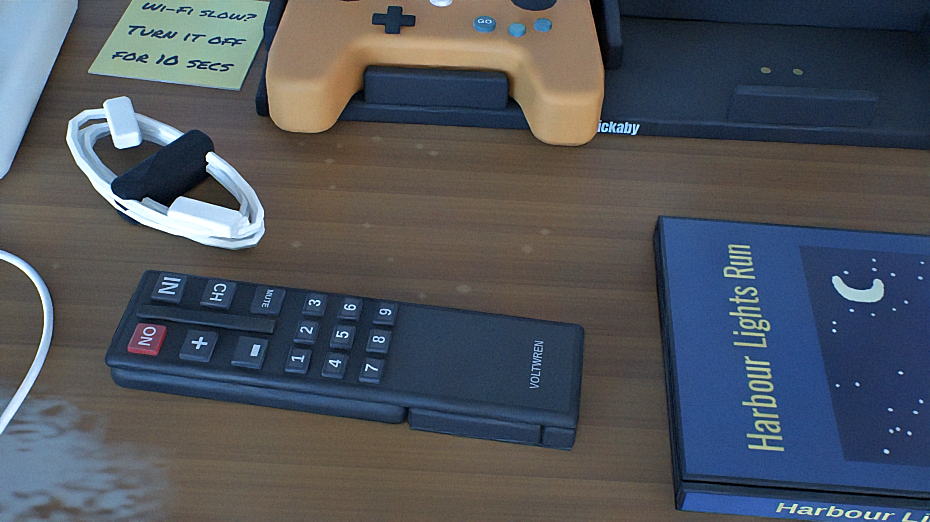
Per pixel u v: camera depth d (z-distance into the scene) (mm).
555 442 387
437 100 501
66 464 378
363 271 447
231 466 380
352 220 468
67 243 451
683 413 387
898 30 562
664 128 510
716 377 399
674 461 383
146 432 389
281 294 408
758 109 500
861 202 490
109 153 491
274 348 393
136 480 375
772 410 390
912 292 433
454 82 494
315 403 389
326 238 460
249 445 387
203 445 386
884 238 454
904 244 452
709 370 401
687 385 396
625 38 550
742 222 457
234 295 410
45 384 401
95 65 534
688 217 458
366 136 507
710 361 404
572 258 458
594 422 400
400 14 499
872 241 452
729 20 560
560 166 498
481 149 504
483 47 493
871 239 453
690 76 530
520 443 391
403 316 406
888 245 451
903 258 446
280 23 497
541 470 385
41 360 406
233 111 515
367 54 494
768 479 370
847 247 449
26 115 488
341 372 384
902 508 365
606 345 426
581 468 386
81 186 475
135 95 521
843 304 427
